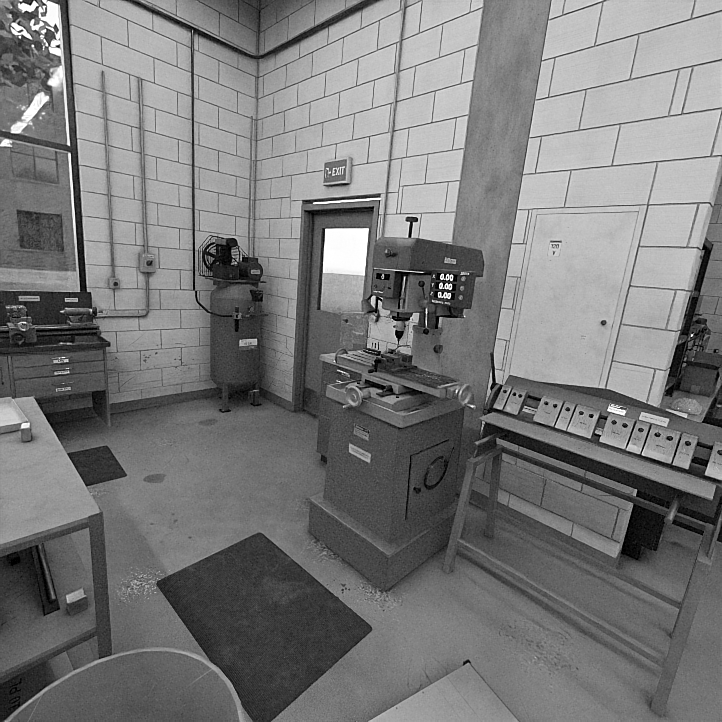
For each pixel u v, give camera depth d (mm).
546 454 1945
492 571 2247
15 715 797
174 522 2422
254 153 4361
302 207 3909
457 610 1964
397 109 3024
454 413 2302
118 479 2819
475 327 2764
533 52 2330
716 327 4642
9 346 2976
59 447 1485
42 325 3165
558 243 2330
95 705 923
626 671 1725
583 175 2210
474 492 2893
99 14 3216
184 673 957
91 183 3417
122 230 3652
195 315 4295
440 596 2040
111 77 3356
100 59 3281
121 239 3662
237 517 2520
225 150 4138
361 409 2066
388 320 3297
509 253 2549
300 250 3998
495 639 1824
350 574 2134
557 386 2047
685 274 1950
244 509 2606
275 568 2117
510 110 2454
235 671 1573
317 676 1586
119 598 1865
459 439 2399
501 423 1962
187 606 1844
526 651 1778
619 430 1766
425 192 2927
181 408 4199
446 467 2280
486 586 2133
